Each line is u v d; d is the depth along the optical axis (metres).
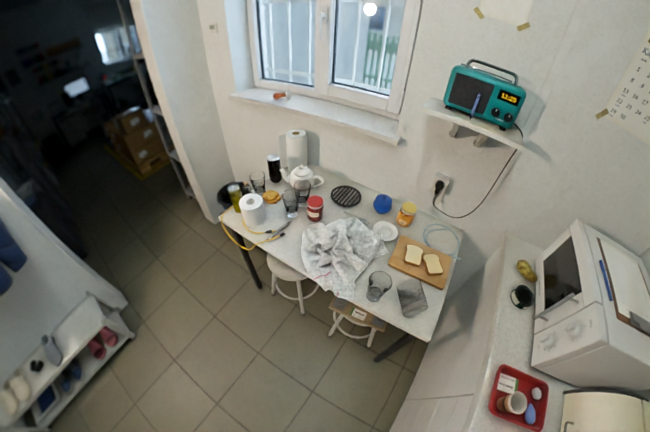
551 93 0.498
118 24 2.977
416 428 0.713
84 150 2.988
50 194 1.423
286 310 1.484
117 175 2.446
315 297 1.557
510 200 0.801
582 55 0.375
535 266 0.732
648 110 0.318
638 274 0.402
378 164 1.077
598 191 0.548
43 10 1.726
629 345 0.278
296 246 0.927
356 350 1.321
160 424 0.911
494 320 0.631
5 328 0.603
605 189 0.526
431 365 1.007
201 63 1.177
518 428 0.392
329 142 1.151
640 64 0.277
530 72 0.503
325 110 1.063
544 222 0.753
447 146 0.832
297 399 1.113
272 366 1.233
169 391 1.051
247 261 1.288
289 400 1.107
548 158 0.618
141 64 3.756
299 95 1.214
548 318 0.525
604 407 0.296
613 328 0.313
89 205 2.061
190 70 1.143
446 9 0.523
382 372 1.228
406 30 0.721
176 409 0.989
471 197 0.903
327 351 1.313
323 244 0.865
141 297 1.438
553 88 0.486
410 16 0.676
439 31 0.582
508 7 0.420
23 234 0.656
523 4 0.390
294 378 1.194
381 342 1.356
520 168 0.705
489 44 0.524
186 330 1.326
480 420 0.425
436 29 0.582
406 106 0.823
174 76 1.079
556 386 0.447
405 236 0.961
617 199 0.508
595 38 0.325
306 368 1.238
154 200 2.140
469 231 1.010
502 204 0.833
